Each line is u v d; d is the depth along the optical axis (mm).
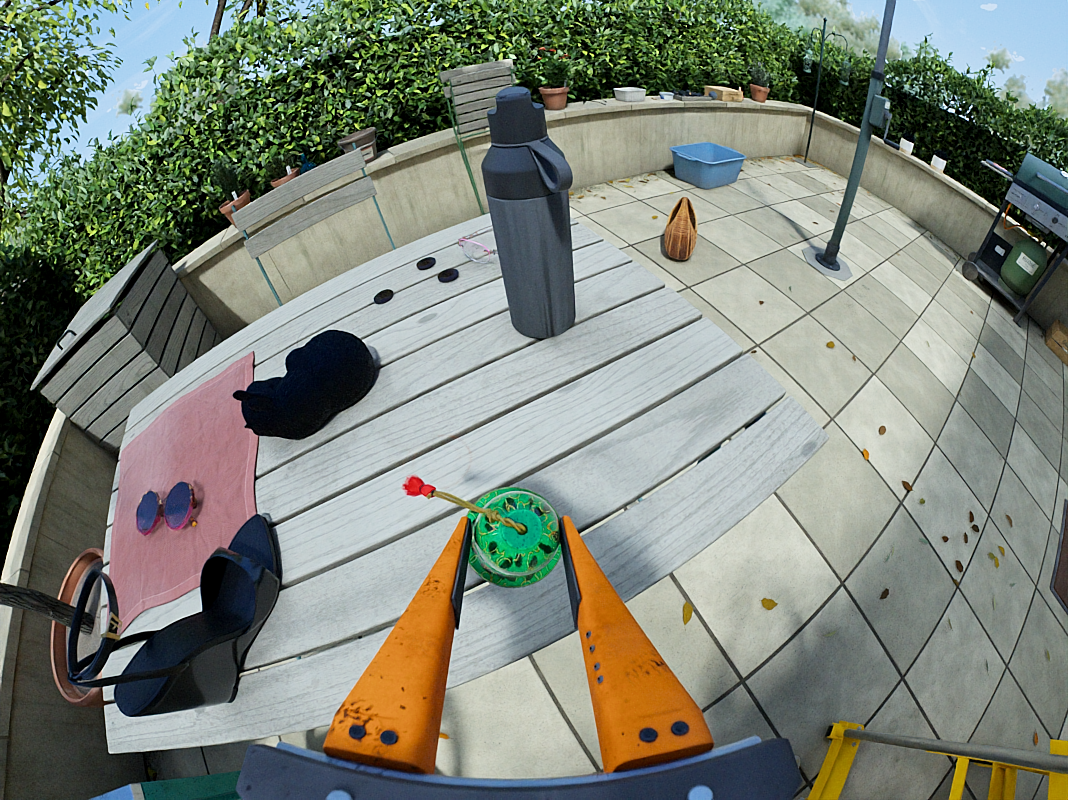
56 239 1016
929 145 1576
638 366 378
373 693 77
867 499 872
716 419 330
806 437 302
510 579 206
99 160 931
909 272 1515
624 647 97
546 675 779
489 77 1469
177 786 161
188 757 555
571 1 1566
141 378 1067
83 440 978
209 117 1214
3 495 569
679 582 873
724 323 1388
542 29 1603
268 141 1591
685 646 769
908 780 320
